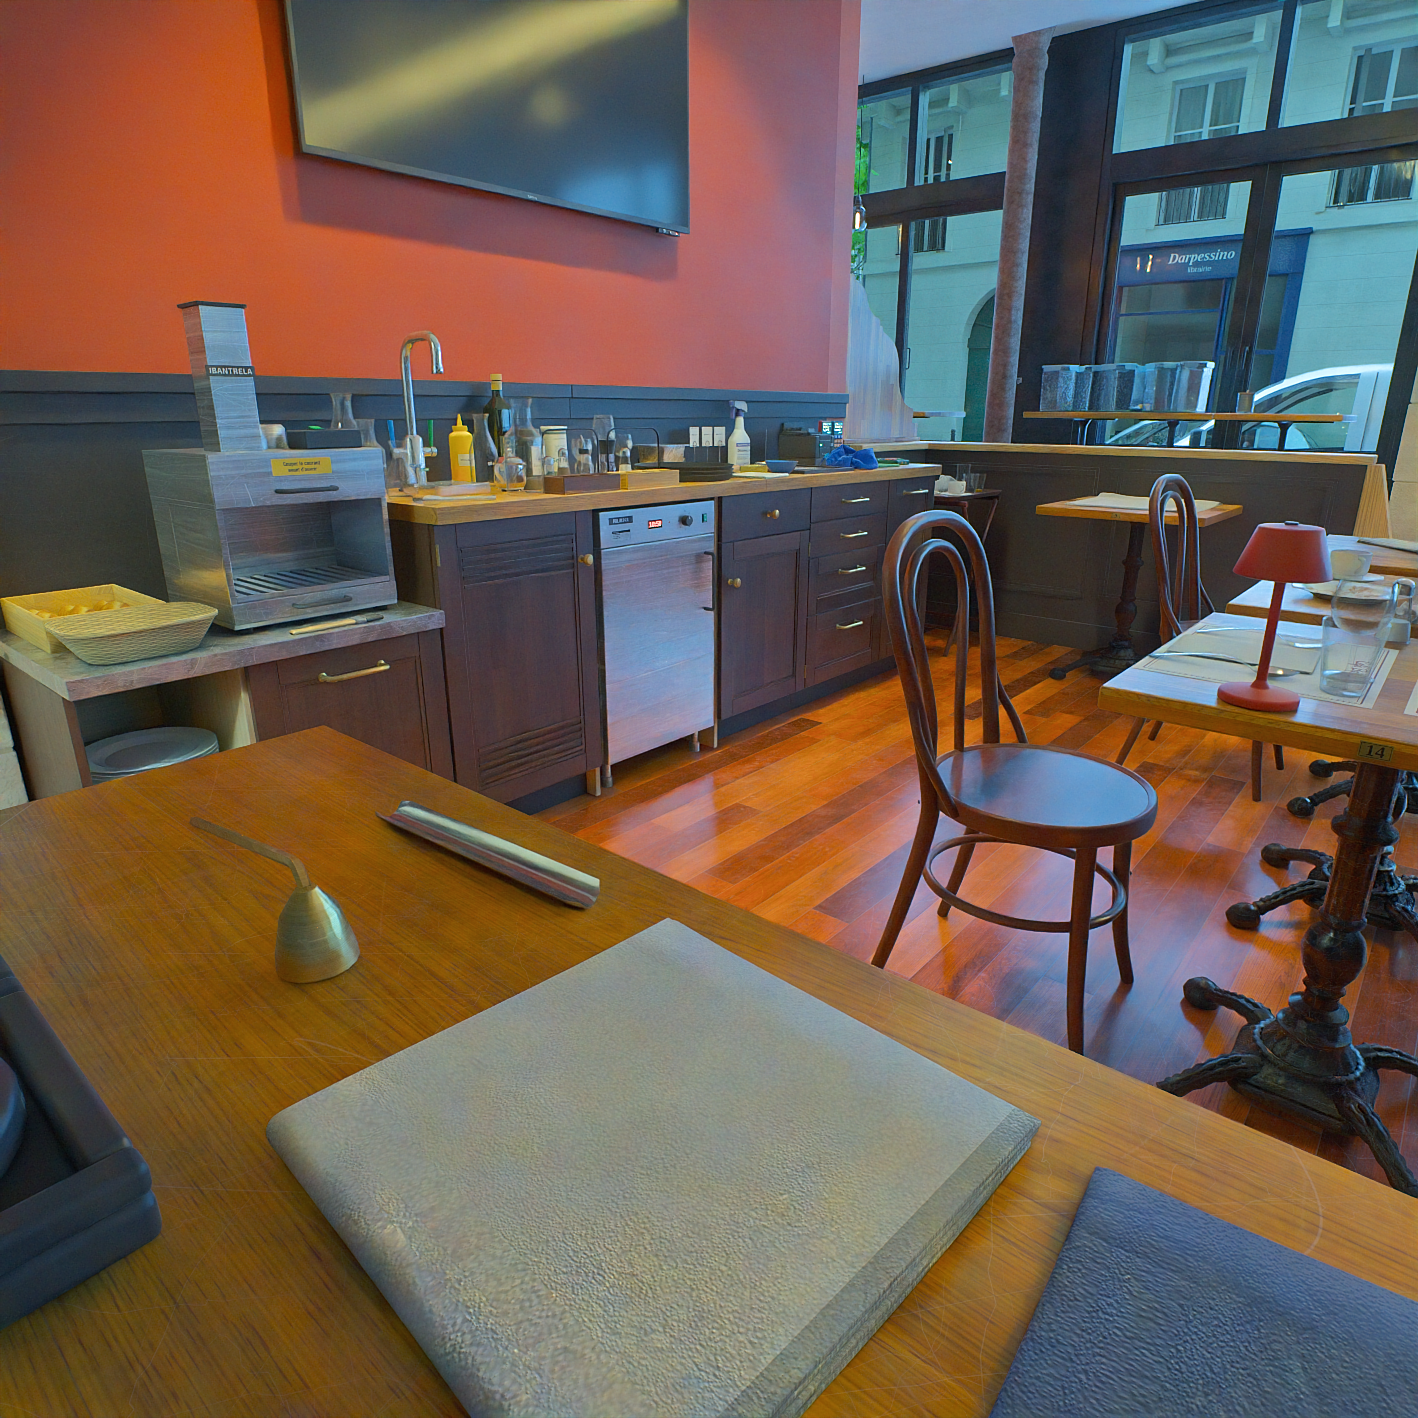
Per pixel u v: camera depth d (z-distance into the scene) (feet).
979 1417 0.627
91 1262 0.705
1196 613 9.764
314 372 7.729
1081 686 12.617
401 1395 0.640
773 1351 0.638
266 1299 0.710
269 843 1.474
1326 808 8.697
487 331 8.930
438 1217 0.745
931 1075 0.909
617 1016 0.998
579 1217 0.746
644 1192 0.770
